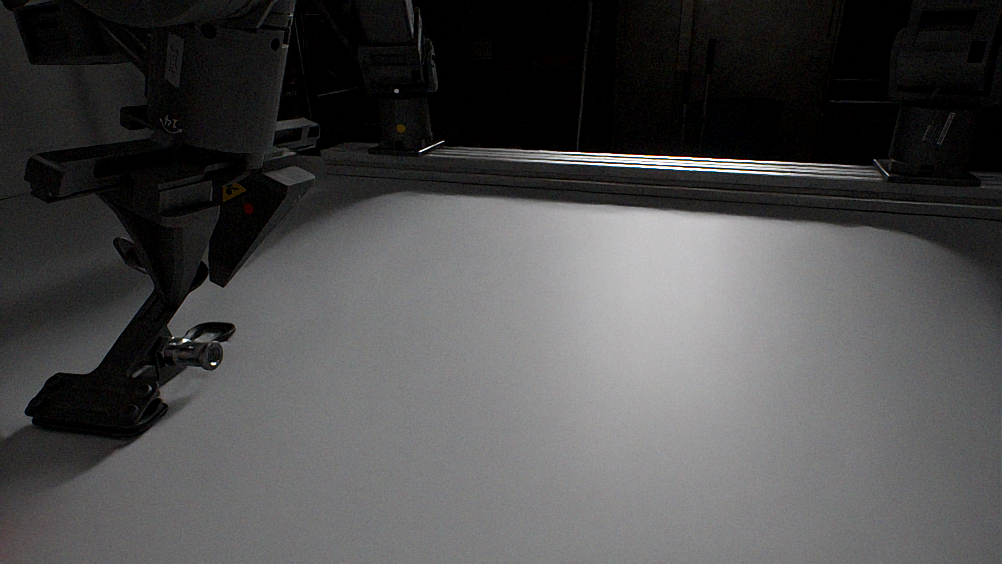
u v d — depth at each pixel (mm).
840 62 7077
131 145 252
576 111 4341
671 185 602
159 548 216
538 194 630
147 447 268
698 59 3020
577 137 2938
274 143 336
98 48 275
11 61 677
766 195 569
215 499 237
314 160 822
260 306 399
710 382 302
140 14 189
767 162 605
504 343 344
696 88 3078
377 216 576
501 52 3621
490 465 251
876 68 6375
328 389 306
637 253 467
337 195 651
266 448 265
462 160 668
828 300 382
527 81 4382
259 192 325
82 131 754
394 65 630
